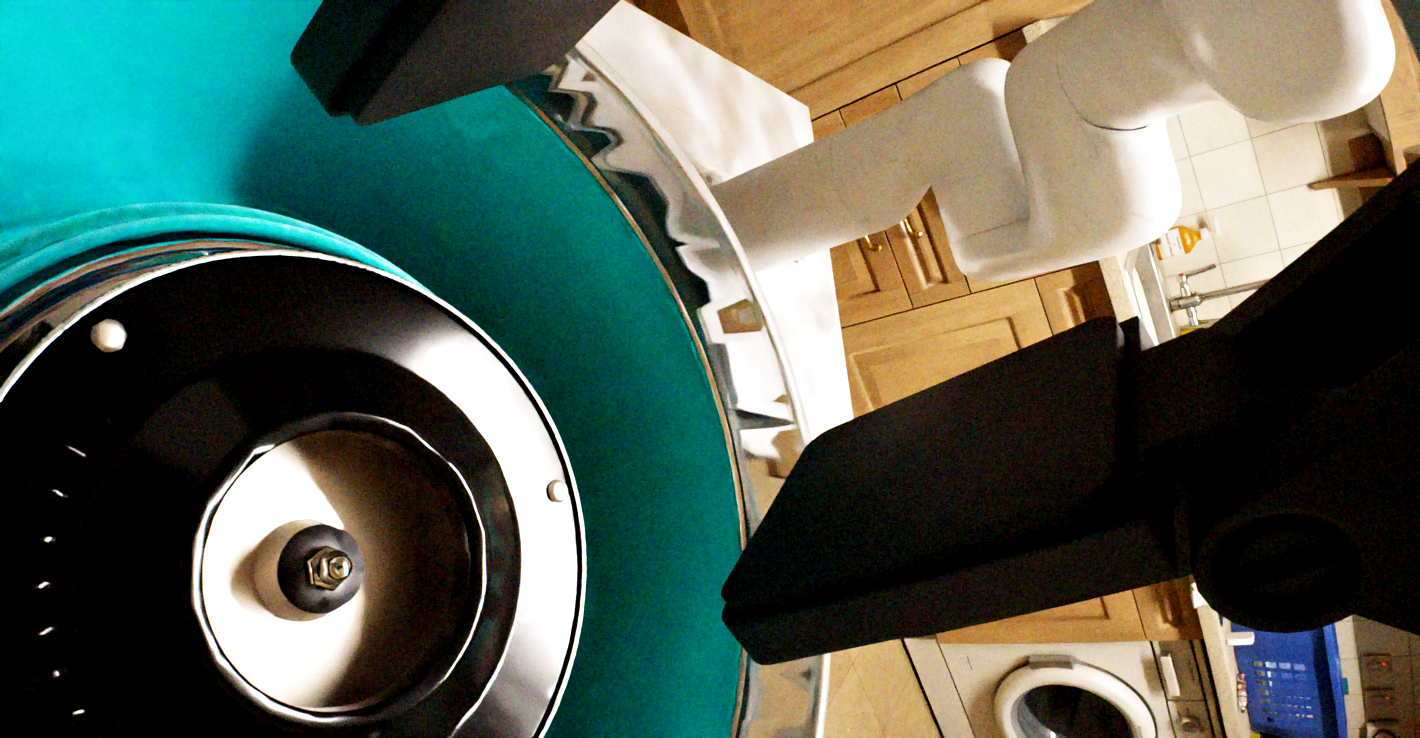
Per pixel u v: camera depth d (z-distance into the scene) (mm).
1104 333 71
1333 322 61
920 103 600
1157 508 53
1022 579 55
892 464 75
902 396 1992
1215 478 54
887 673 2301
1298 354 63
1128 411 62
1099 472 53
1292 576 50
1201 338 63
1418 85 1395
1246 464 51
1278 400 56
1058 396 66
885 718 2246
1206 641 1801
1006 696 2207
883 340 1952
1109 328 71
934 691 2405
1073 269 1654
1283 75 307
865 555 63
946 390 82
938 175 611
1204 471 54
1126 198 477
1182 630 1860
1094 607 1964
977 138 578
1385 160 1697
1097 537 51
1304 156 1808
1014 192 578
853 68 1712
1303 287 61
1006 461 62
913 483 69
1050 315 1719
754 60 1820
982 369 81
